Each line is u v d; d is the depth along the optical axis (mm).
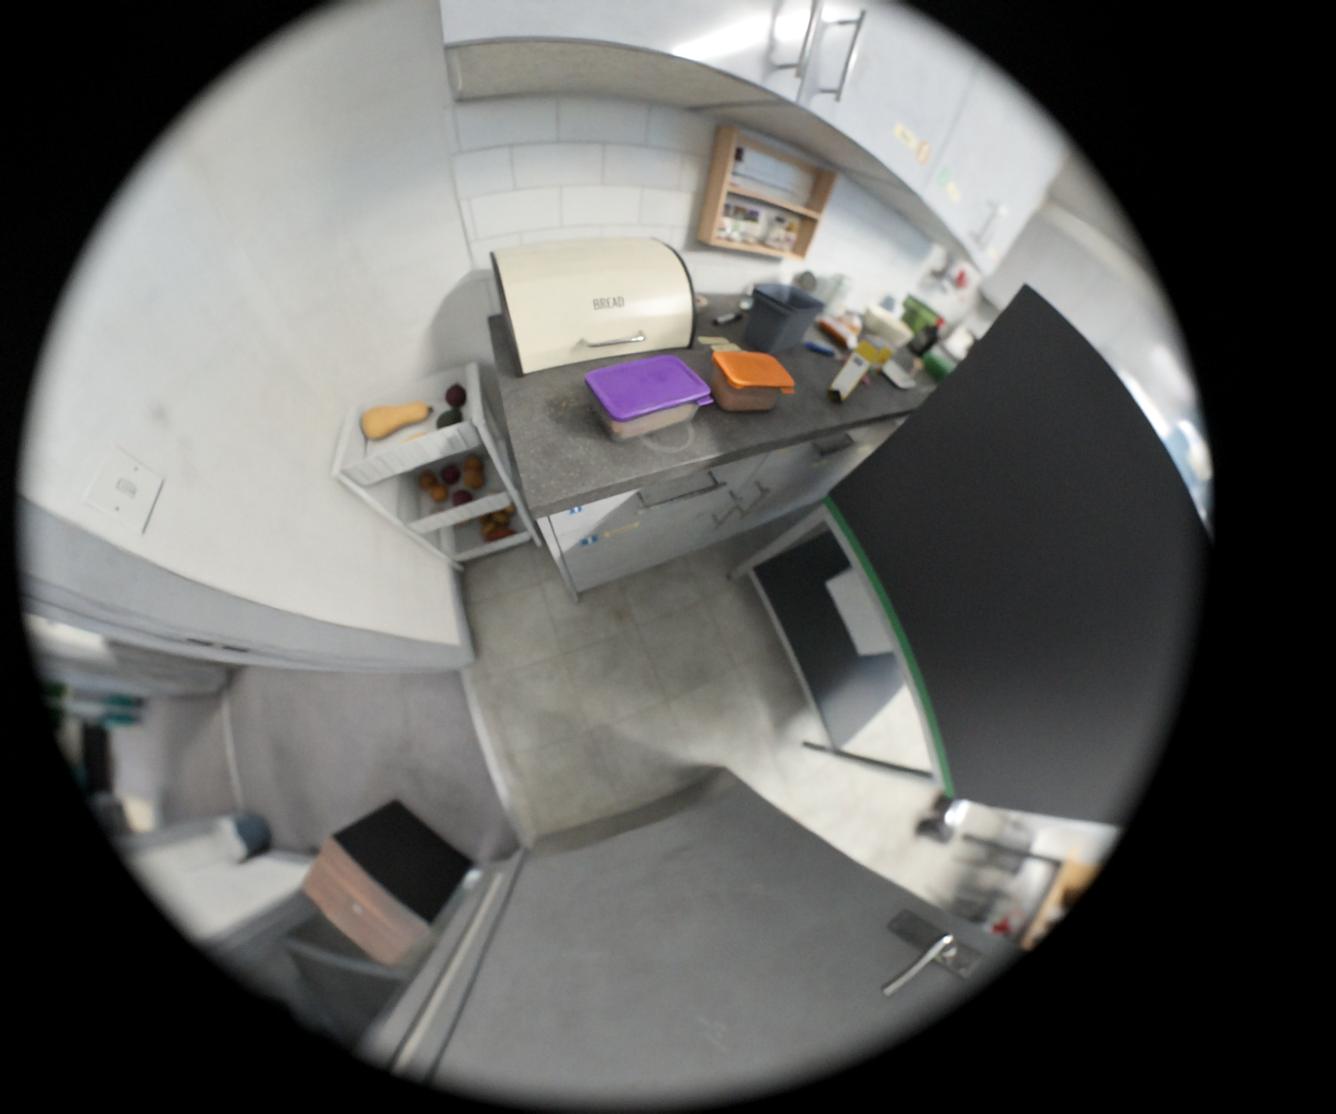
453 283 506
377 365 585
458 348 661
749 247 557
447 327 596
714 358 423
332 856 327
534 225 451
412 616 747
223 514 223
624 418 359
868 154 180
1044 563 165
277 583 313
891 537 470
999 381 188
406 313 513
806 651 905
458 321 595
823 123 149
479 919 354
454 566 1158
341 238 291
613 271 421
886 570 495
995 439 222
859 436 707
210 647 168
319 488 481
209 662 627
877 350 374
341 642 417
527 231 459
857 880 192
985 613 272
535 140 280
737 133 274
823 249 626
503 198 374
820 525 1418
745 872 348
